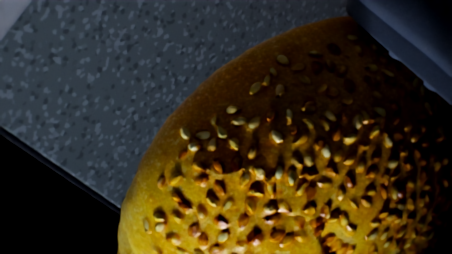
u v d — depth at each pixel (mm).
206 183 118
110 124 434
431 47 114
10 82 375
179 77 459
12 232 1678
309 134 118
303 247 120
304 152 118
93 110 421
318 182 118
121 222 132
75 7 384
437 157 131
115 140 442
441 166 131
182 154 120
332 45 125
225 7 462
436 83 113
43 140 404
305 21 525
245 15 478
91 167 437
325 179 118
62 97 402
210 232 119
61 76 396
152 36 429
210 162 118
